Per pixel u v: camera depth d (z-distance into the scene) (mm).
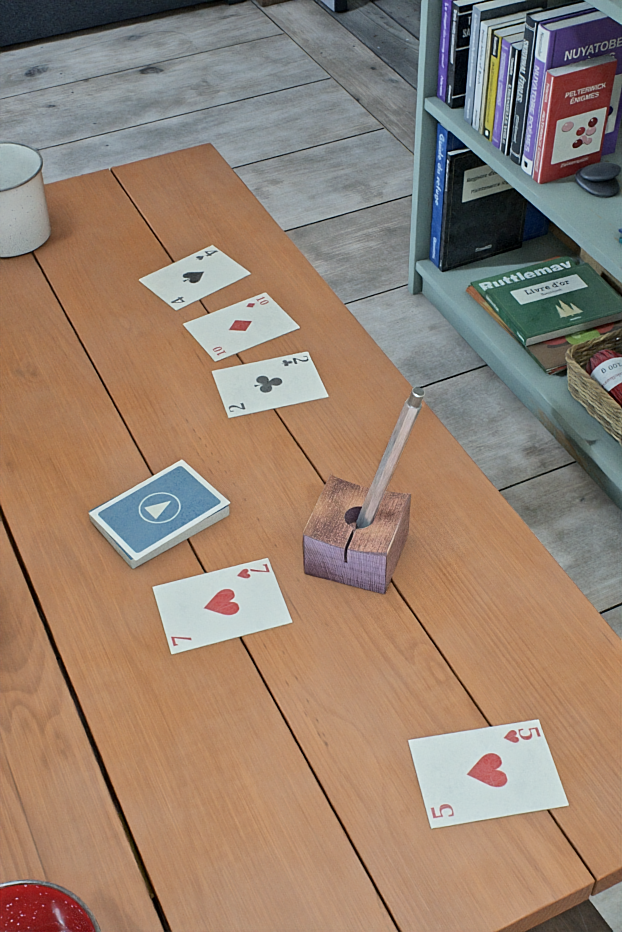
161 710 782
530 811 724
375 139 2745
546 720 771
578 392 1945
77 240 1173
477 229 2202
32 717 780
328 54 3053
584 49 1718
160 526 882
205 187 1238
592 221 1745
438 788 736
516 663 804
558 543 1854
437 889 691
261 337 1057
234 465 944
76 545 886
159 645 819
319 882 695
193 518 887
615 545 1849
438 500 913
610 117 1828
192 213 1204
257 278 1123
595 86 1740
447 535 887
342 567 842
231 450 956
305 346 1049
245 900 688
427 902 686
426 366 2164
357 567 836
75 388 1014
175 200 1222
